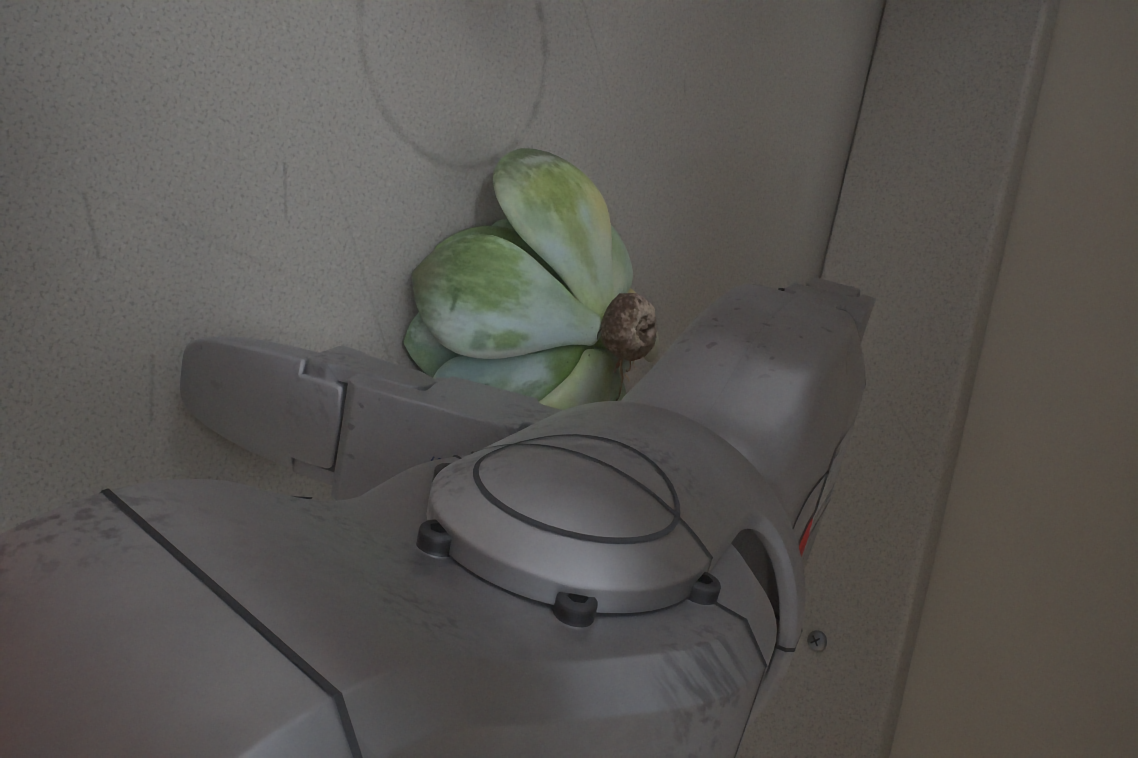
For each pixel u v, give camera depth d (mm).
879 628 359
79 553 72
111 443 190
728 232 350
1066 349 352
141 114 184
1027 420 356
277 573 74
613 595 93
